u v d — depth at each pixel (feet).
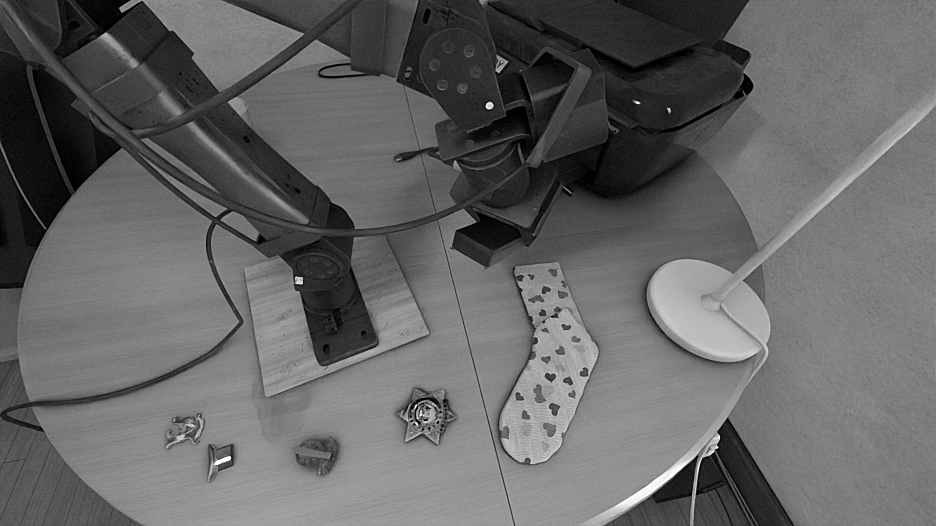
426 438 1.372
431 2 0.727
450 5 0.782
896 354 2.232
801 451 2.889
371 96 2.760
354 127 2.512
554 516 1.252
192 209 1.975
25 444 3.380
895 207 2.136
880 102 2.131
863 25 2.153
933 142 1.951
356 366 1.519
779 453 3.073
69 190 2.186
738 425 3.431
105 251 1.779
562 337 1.553
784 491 3.080
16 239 2.276
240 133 0.996
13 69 2.066
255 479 1.261
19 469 3.264
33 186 2.123
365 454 1.327
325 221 1.238
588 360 1.551
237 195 1.039
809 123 2.497
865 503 2.512
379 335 1.575
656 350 1.650
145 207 1.963
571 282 1.845
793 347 2.828
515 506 1.262
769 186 2.822
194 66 0.913
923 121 1.975
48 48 0.505
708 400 1.527
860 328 2.390
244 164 1.000
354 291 1.633
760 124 2.818
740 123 2.972
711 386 1.565
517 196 1.266
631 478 1.336
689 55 1.944
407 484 1.280
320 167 2.244
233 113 0.992
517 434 1.377
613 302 1.789
